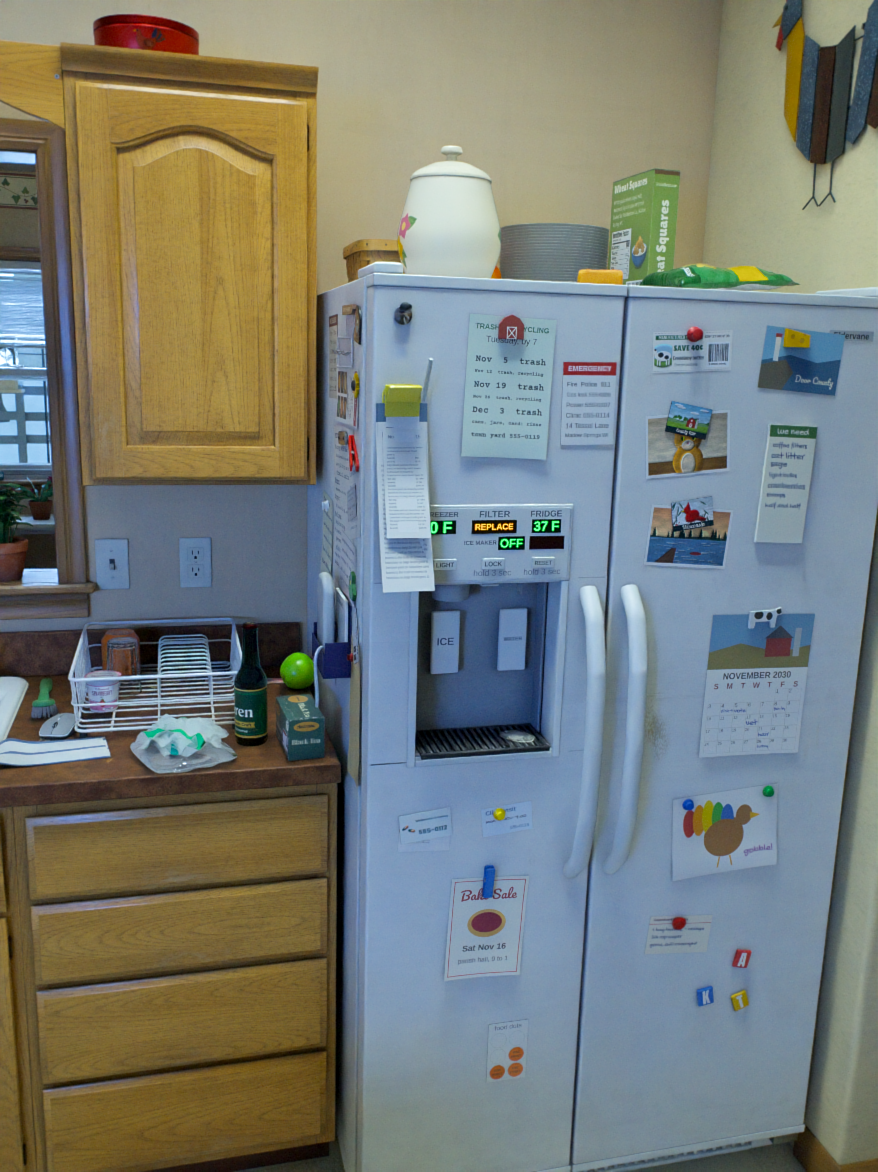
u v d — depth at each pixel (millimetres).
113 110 1804
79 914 1799
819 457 1766
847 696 1888
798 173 2089
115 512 2267
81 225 1835
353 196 2246
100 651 2305
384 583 1566
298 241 1927
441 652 1747
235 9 2110
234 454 1983
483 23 2234
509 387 1604
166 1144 1939
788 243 2129
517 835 1782
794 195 2105
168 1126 1932
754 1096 2041
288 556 2383
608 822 1821
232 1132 1968
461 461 1612
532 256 2119
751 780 1876
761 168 2218
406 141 2248
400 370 1558
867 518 1816
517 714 1837
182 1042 1901
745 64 2268
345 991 1990
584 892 1840
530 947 1838
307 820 1866
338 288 1839
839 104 1931
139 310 1886
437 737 1786
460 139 2275
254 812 1838
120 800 1795
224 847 1838
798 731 1875
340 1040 2074
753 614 1794
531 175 2330
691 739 1826
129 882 1809
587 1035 1910
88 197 1824
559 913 1837
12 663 2264
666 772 1828
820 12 2005
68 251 2116
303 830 1869
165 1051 1897
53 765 1798
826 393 1741
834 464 1776
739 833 1894
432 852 1748
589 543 1696
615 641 1747
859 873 1962
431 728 1802
